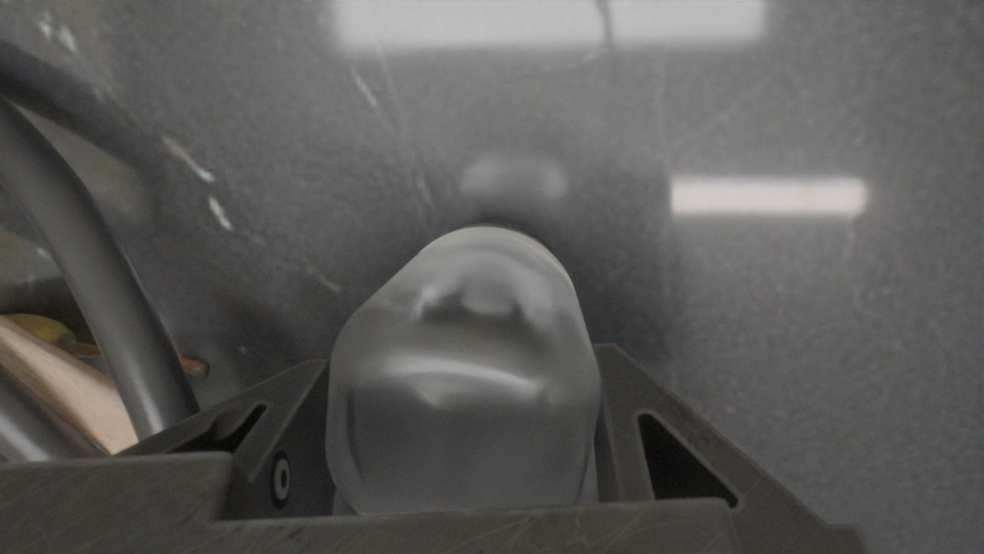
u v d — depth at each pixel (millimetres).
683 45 148
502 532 75
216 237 173
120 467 84
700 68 149
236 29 156
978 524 180
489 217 165
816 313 165
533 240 149
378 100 158
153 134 166
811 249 160
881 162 152
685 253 163
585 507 76
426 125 159
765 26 145
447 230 167
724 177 156
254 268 175
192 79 160
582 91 153
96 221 146
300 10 153
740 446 179
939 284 160
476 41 151
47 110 166
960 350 165
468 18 150
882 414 172
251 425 113
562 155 158
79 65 162
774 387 172
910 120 148
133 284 144
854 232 157
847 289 162
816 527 99
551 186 161
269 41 156
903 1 141
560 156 158
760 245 161
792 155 153
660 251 163
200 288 179
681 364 173
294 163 165
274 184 167
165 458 84
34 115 167
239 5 154
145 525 78
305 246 172
